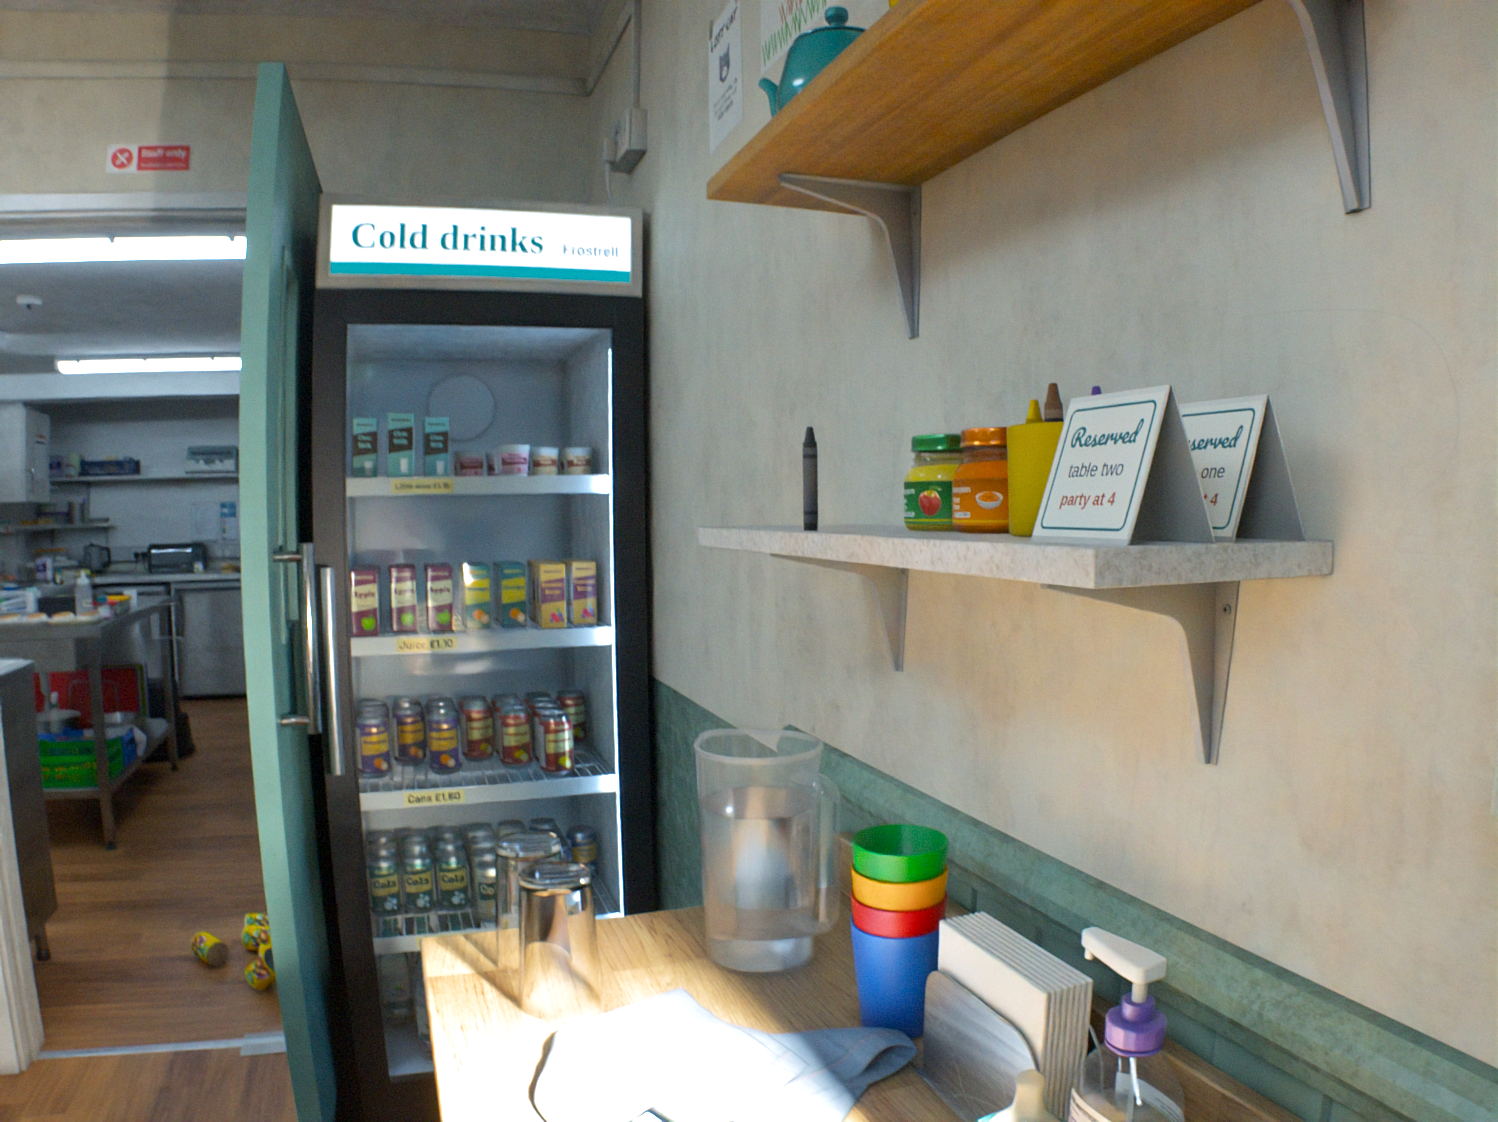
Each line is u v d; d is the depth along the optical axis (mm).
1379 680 453
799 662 1174
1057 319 700
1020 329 744
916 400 900
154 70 1950
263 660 1358
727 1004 783
